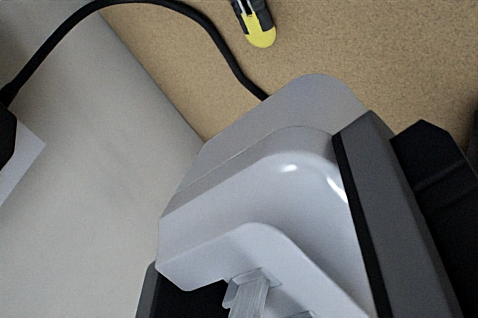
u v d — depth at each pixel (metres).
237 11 0.233
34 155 0.253
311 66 0.264
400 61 0.231
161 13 0.283
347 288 0.063
